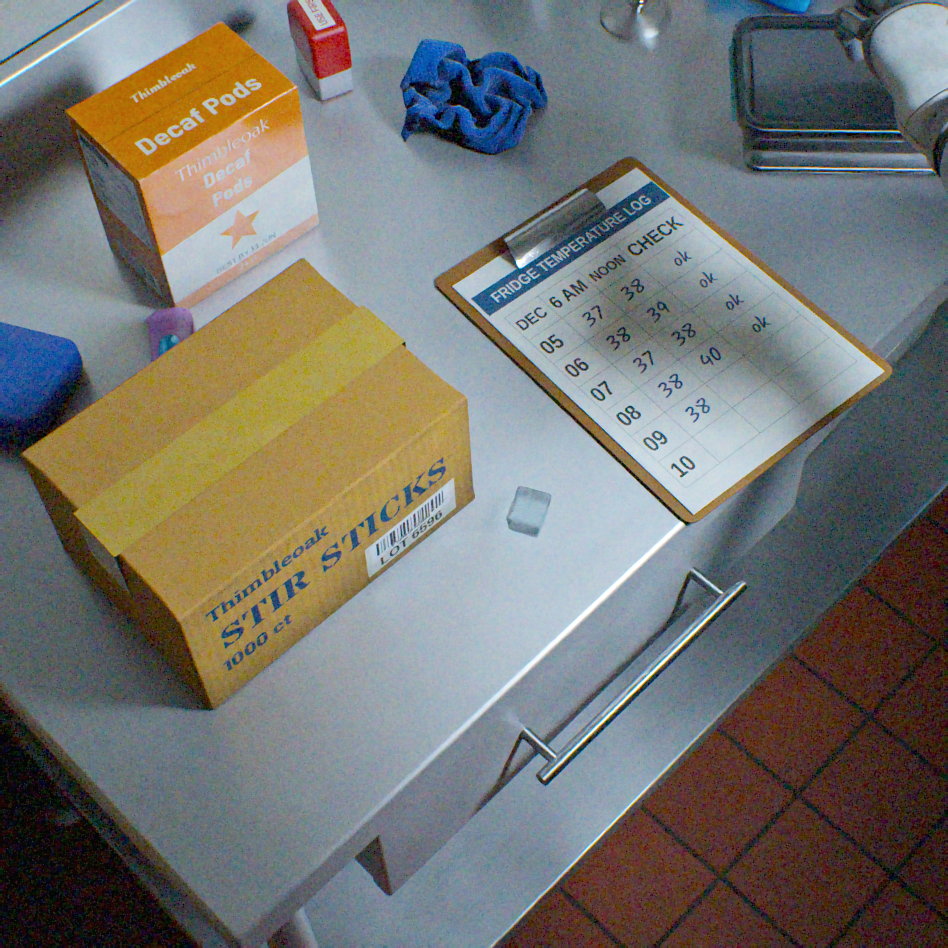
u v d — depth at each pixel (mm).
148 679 1174
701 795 2060
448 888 1742
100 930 1992
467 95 1458
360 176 1447
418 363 1161
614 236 1387
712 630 1904
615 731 1837
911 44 1101
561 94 1496
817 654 2165
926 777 2061
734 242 1382
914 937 1948
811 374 1296
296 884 1084
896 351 2056
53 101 1443
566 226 1388
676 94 1490
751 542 1420
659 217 1397
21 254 1411
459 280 1370
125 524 1094
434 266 1384
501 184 1435
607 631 1272
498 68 1460
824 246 1380
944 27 1100
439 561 1220
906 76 1097
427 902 1734
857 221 1394
